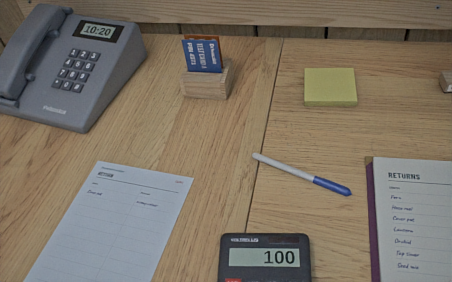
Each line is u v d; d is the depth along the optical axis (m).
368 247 0.471
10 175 0.600
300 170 0.540
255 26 0.773
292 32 0.750
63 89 0.659
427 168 0.518
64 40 0.708
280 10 0.695
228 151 0.586
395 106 0.607
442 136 0.563
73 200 0.558
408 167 0.522
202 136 0.610
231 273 0.450
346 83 0.635
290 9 0.689
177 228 0.514
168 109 0.655
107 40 0.686
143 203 0.542
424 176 0.511
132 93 0.690
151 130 0.629
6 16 0.857
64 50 0.698
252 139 0.595
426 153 0.547
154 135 0.621
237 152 0.583
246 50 0.732
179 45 0.763
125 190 0.559
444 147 0.550
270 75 0.682
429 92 0.619
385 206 0.490
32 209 0.556
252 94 0.657
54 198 0.564
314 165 0.554
